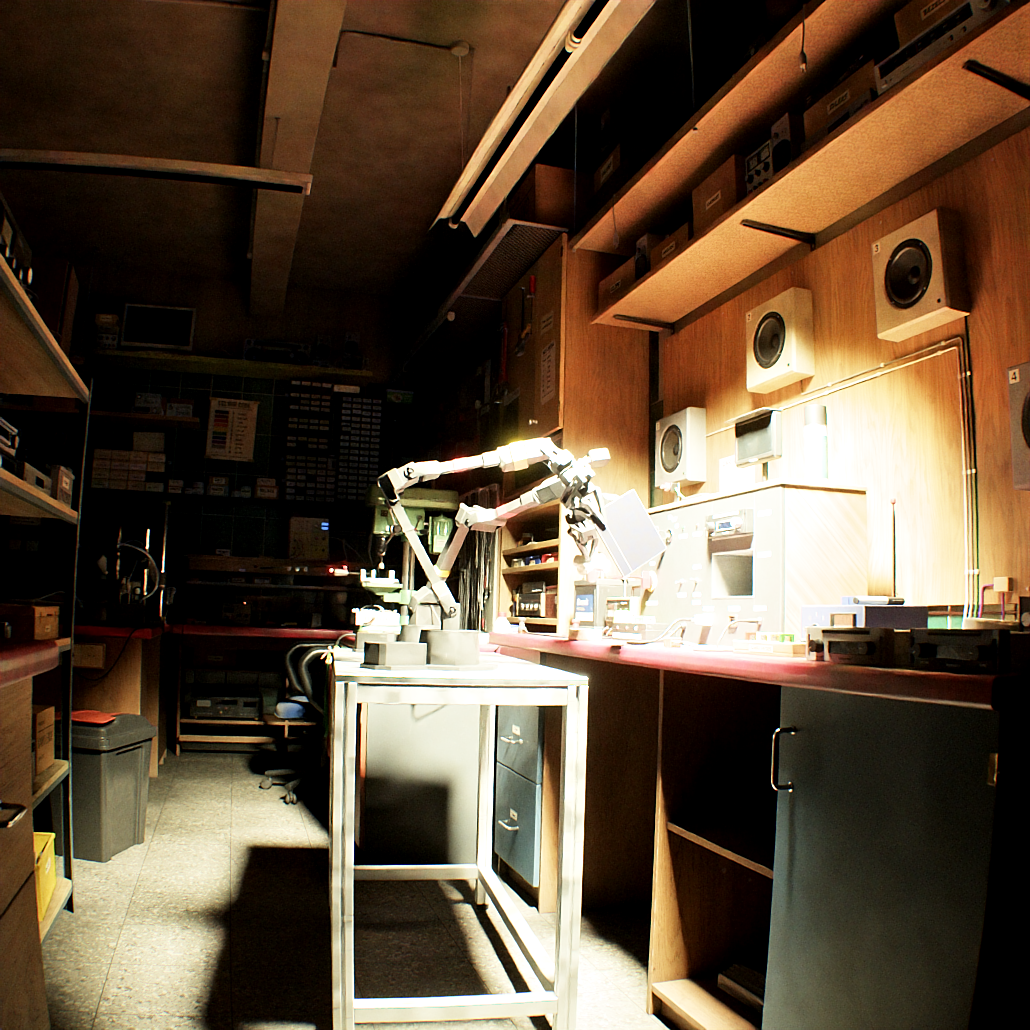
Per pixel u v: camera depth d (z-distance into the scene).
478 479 4.526
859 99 1.842
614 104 3.567
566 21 2.063
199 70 3.274
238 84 3.399
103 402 5.335
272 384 5.703
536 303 3.678
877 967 1.149
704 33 3.029
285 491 5.514
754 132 2.449
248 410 5.637
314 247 5.164
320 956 2.128
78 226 4.738
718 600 2.109
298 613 5.617
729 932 1.918
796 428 2.487
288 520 5.655
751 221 2.394
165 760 4.744
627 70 3.308
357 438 5.685
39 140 3.719
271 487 5.504
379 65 3.301
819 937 1.288
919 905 1.091
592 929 2.426
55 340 1.887
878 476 2.134
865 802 1.229
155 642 4.337
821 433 1.993
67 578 2.339
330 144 3.938
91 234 4.863
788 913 1.374
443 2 2.901
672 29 3.019
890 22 1.861
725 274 2.798
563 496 1.996
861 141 1.912
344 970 1.569
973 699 1.011
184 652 5.237
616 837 2.657
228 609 4.865
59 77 3.213
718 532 2.088
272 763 4.912
